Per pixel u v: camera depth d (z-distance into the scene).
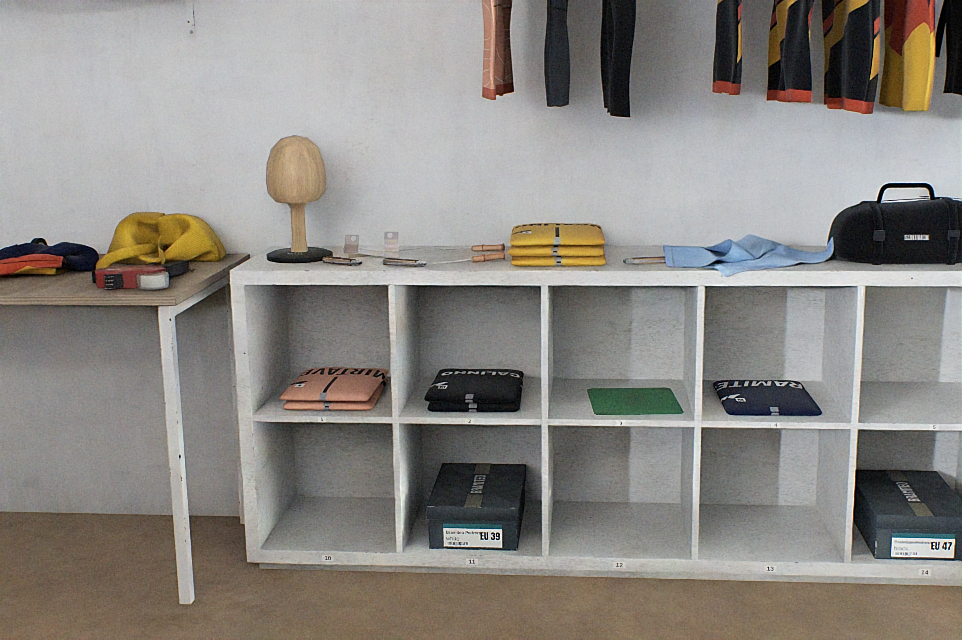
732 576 3.017
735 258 2.874
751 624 2.783
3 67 3.278
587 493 3.375
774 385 3.109
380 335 3.332
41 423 3.492
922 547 2.944
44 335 3.433
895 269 2.802
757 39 3.081
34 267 2.950
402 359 3.027
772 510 3.292
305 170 2.973
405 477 3.086
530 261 2.909
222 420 3.438
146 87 3.253
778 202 3.164
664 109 3.140
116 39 3.233
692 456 2.957
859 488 3.117
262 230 3.308
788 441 3.290
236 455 3.393
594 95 3.149
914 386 3.175
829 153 3.125
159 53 3.230
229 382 3.412
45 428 3.494
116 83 3.259
